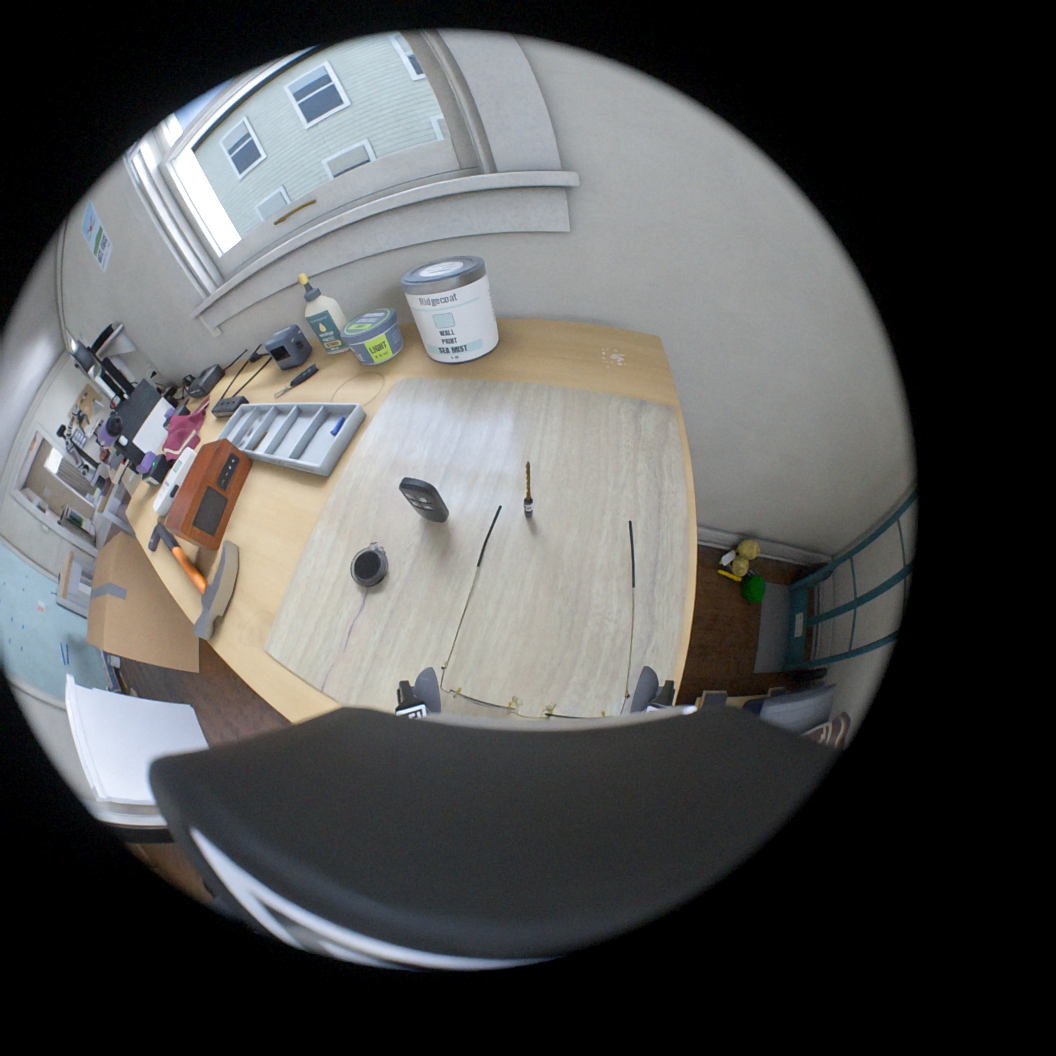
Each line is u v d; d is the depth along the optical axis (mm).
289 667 226
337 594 253
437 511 238
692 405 440
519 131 141
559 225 267
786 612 524
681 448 233
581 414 282
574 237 283
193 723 845
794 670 387
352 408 360
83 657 937
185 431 540
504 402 315
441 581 236
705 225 151
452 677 196
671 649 159
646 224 209
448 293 281
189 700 955
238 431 427
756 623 582
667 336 353
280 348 468
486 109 114
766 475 446
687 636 161
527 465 182
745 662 538
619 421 266
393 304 504
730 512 630
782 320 174
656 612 177
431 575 241
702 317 285
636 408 268
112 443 372
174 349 805
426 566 246
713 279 218
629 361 308
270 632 249
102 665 1144
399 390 372
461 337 335
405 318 530
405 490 220
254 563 300
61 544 1478
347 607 244
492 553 237
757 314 207
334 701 205
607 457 251
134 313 587
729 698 438
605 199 205
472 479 276
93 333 721
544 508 244
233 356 784
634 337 329
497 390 327
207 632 251
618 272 303
